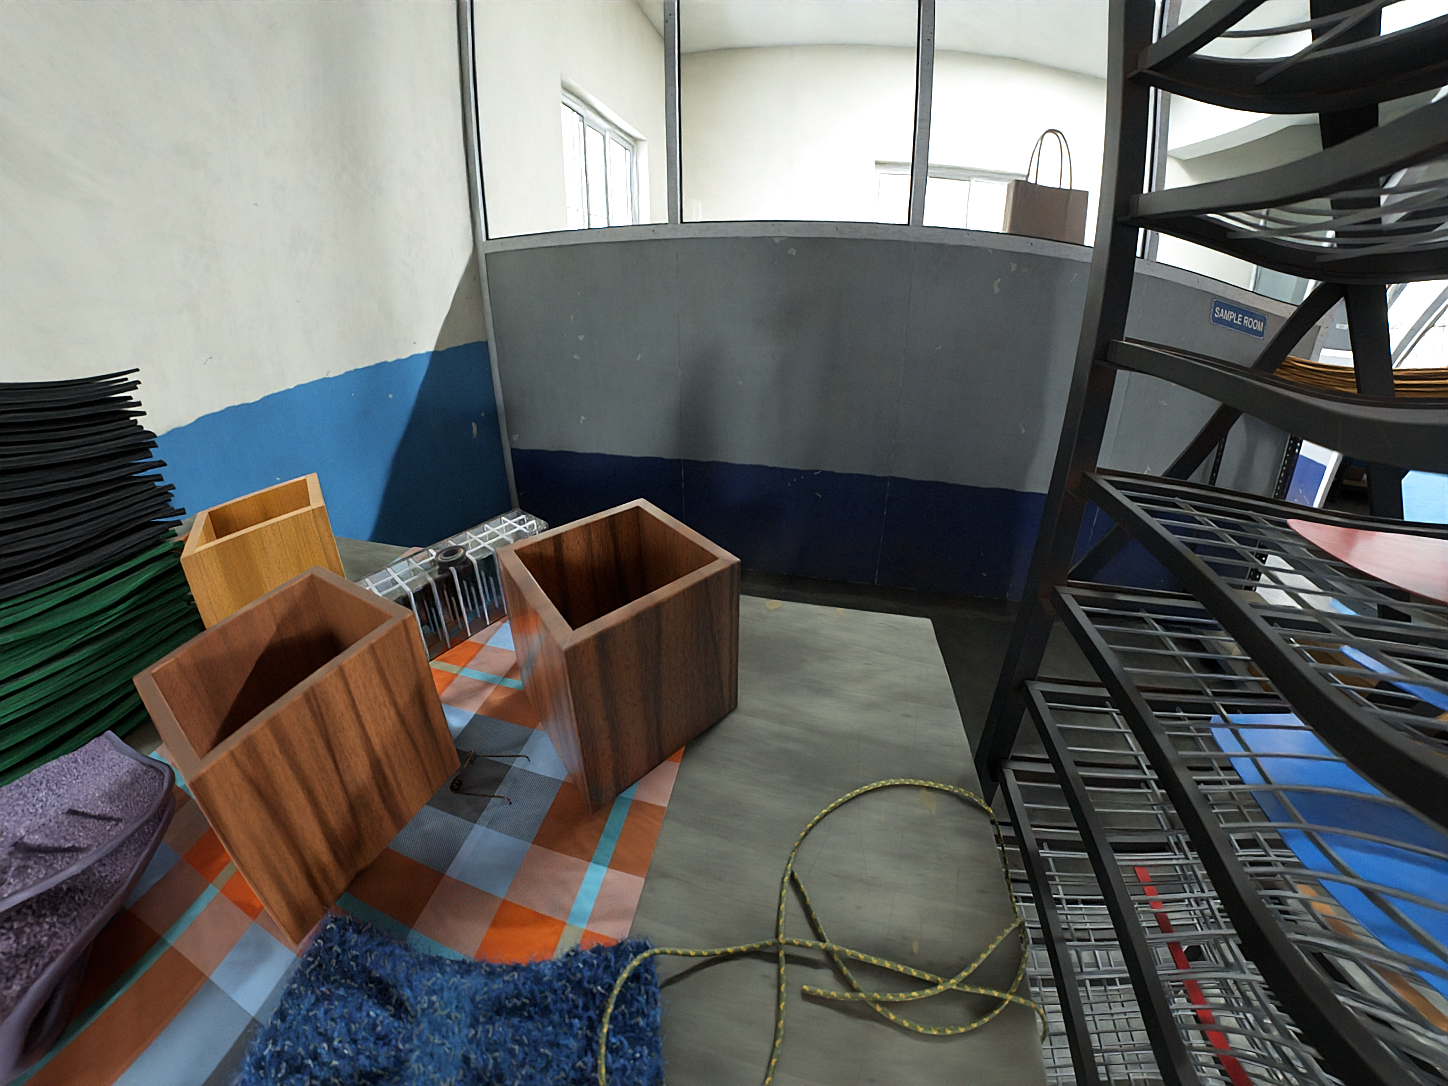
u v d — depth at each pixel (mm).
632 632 297
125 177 678
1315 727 146
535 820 311
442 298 1745
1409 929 161
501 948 240
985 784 549
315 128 1092
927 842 298
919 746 367
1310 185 150
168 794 234
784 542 2096
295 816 221
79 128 626
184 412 872
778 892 275
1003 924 248
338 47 1088
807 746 371
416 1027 177
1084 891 566
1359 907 237
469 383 1959
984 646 1707
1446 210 267
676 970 238
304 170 1091
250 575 367
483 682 425
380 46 1237
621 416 2047
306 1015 179
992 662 1629
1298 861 265
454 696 408
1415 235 218
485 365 2052
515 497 2322
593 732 296
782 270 1698
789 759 360
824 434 1886
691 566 390
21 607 261
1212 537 1633
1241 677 310
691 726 368
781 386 1854
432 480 1793
